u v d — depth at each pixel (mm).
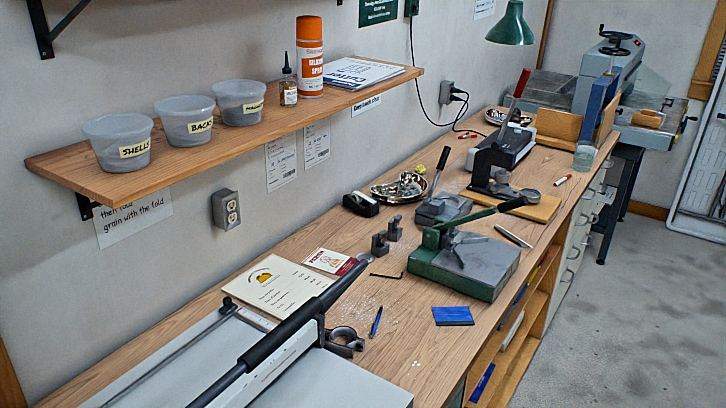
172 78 1216
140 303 1327
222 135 1126
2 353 1046
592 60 2801
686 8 3233
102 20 1041
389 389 1122
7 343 1066
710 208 3503
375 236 1647
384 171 2246
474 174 2036
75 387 1178
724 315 2876
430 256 1567
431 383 1221
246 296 1463
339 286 968
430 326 1391
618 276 3163
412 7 2005
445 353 1306
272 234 1708
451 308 1451
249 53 1397
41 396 1166
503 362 2025
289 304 1437
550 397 2342
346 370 1165
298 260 1635
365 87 1474
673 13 3278
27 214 1026
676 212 3604
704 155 3415
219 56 1314
